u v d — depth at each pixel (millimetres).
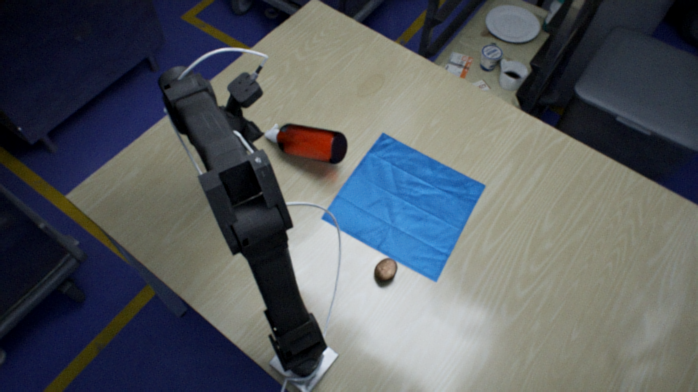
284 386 877
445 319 965
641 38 1621
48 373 1669
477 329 956
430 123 1212
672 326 965
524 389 902
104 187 1105
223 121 679
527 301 986
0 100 1756
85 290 1818
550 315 973
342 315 966
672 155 1478
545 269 1022
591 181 1133
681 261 1036
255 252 644
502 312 974
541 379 911
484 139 1189
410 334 949
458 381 907
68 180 2056
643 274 1019
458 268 1020
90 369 1678
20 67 1754
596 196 1113
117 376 1668
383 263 989
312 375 878
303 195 1102
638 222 1081
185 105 709
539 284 1005
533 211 1091
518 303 984
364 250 1037
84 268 1861
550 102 2077
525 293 995
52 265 1561
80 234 1932
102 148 2141
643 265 1030
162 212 1075
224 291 987
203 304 973
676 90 1507
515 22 1802
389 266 981
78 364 1685
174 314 1750
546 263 1028
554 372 918
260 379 1669
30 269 1492
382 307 975
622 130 1519
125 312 1778
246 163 608
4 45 1669
